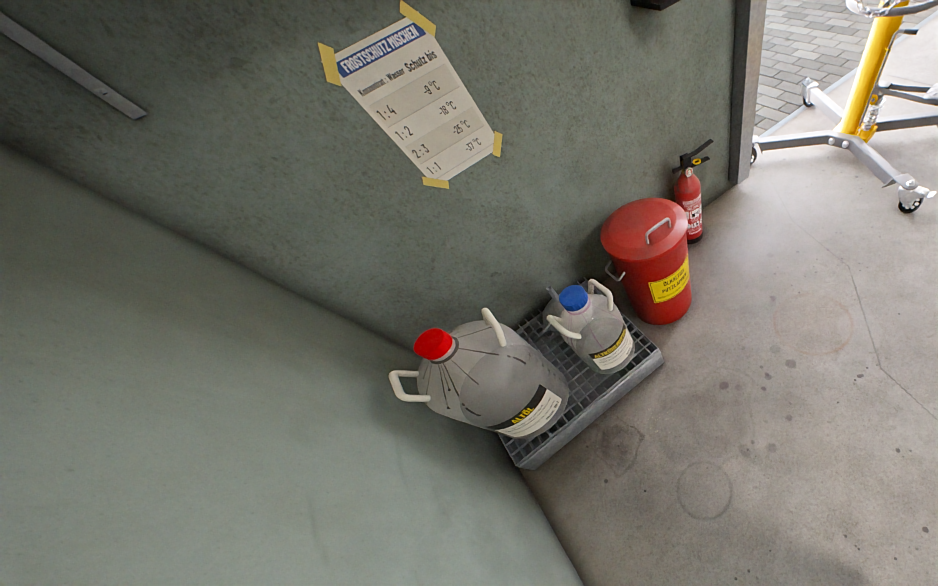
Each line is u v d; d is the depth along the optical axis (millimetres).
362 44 550
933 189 1281
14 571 221
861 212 1286
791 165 1494
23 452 259
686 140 1140
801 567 779
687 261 1000
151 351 389
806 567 777
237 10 461
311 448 472
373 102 602
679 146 1137
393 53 579
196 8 442
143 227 505
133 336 384
